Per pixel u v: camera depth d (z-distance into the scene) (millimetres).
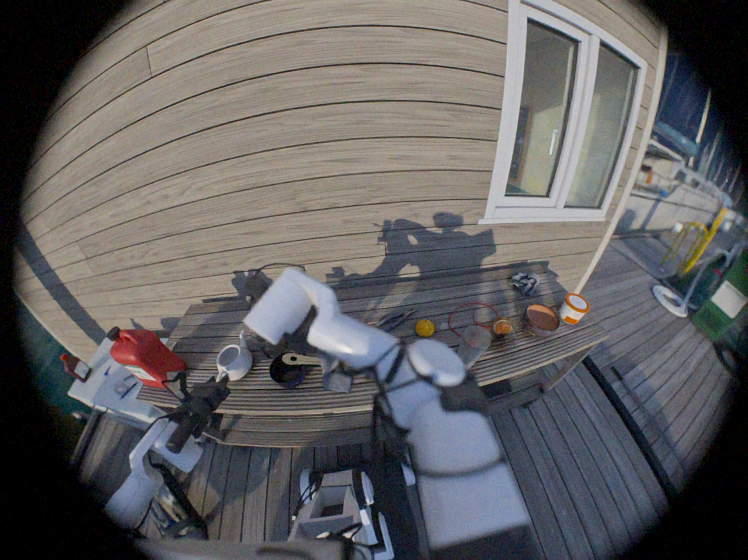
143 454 205
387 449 1055
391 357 278
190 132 525
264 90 513
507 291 923
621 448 765
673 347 1199
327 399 571
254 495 783
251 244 832
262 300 302
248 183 683
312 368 655
